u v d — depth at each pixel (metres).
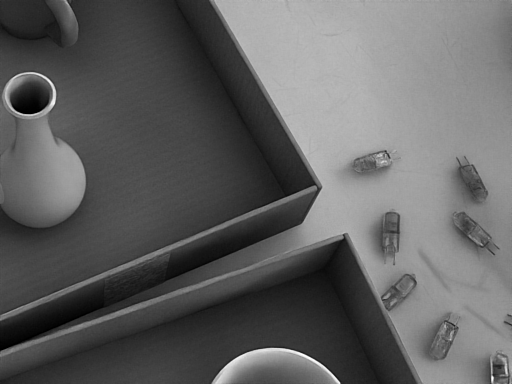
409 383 0.648
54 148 0.674
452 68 0.821
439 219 0.764
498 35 0.835
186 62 0.816
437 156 0.787
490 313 0.732
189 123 0.792
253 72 0.734
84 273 0.739
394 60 0.824
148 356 0.712
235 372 0.622
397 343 0.648
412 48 0.829
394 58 0.825
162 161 0.778
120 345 0.716
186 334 0.719
